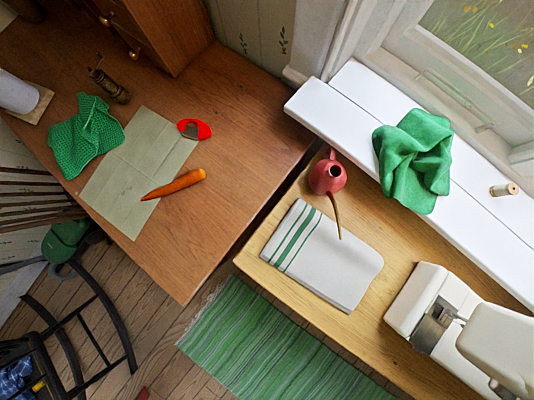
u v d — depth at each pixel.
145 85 0.417
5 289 0.933
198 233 0.375
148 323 1.045
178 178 0.389
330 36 0.259
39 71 0.426
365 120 0.329
